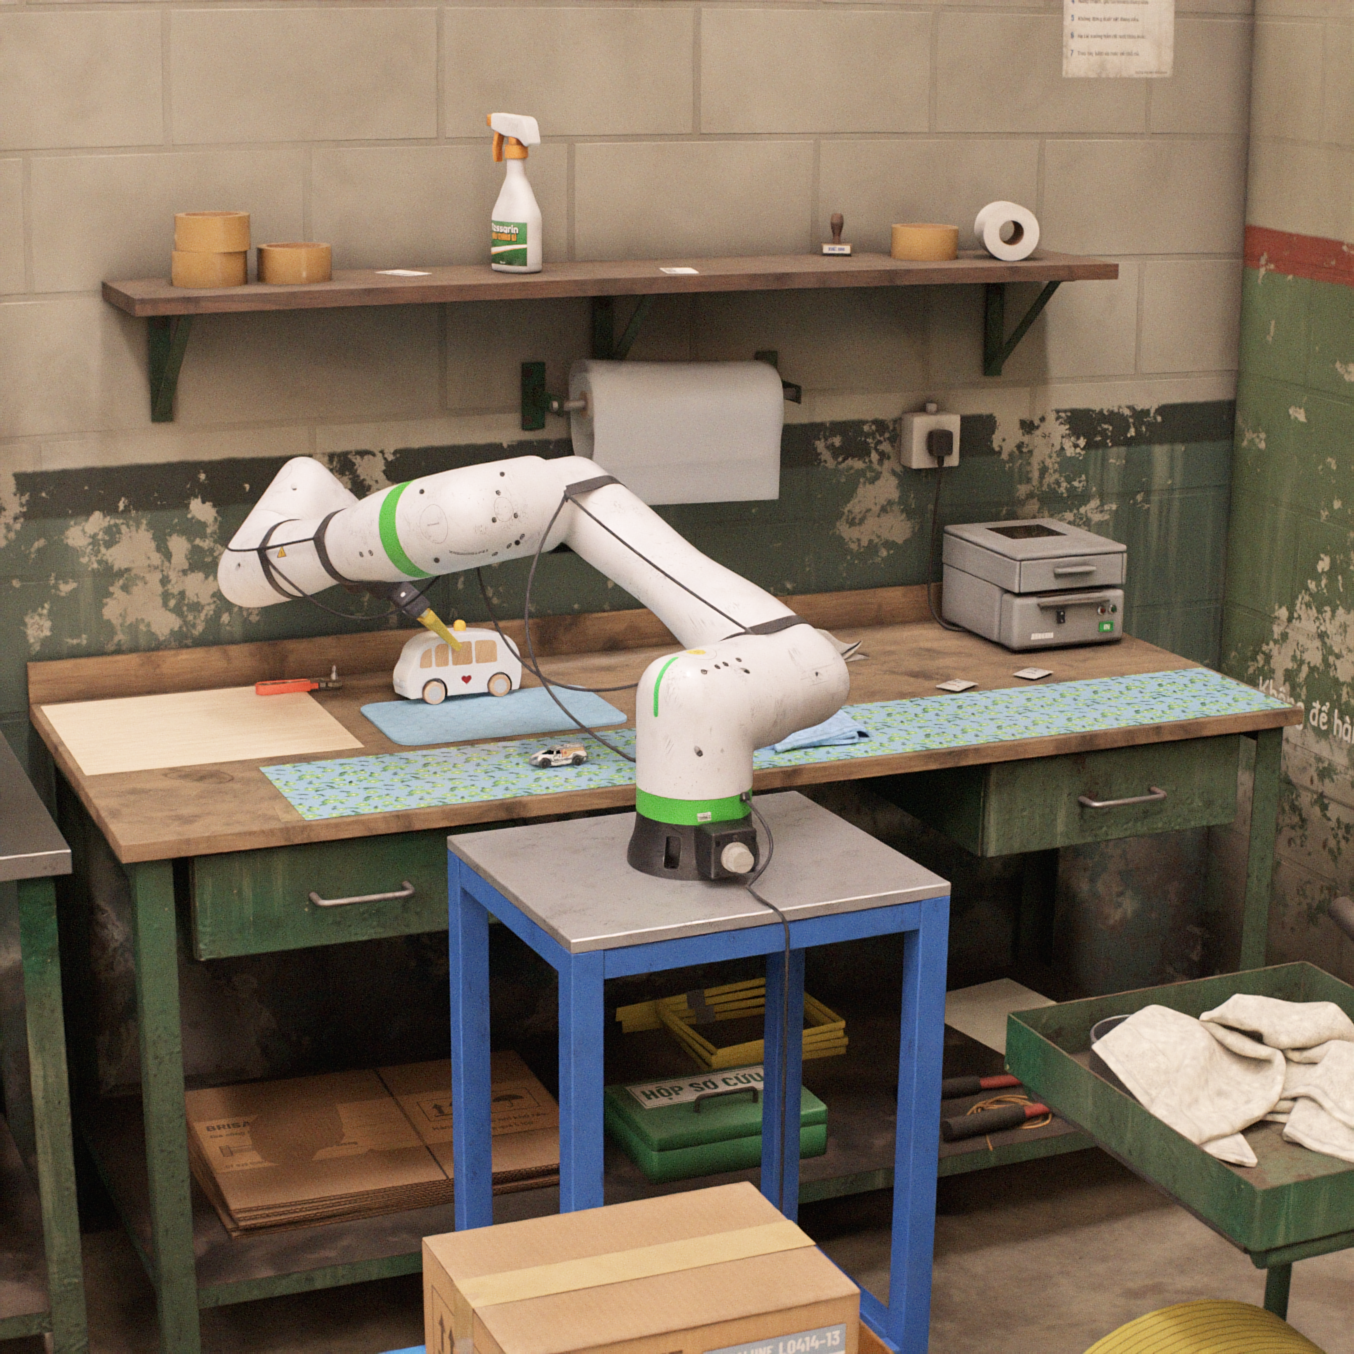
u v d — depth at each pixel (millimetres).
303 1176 3497
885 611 4168
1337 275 4061
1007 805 3571
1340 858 4200
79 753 3417
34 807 3192
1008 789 3565
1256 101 4210
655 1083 3737
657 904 2904
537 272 3654
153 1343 3508
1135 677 3863
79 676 3672
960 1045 4074
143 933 3119
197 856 3126
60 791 3689
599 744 3491
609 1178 3601
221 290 3435
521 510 3180
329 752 3443
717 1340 2020
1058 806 3605
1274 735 3725
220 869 3141
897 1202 3098
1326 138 4048
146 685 3715
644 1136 3591
